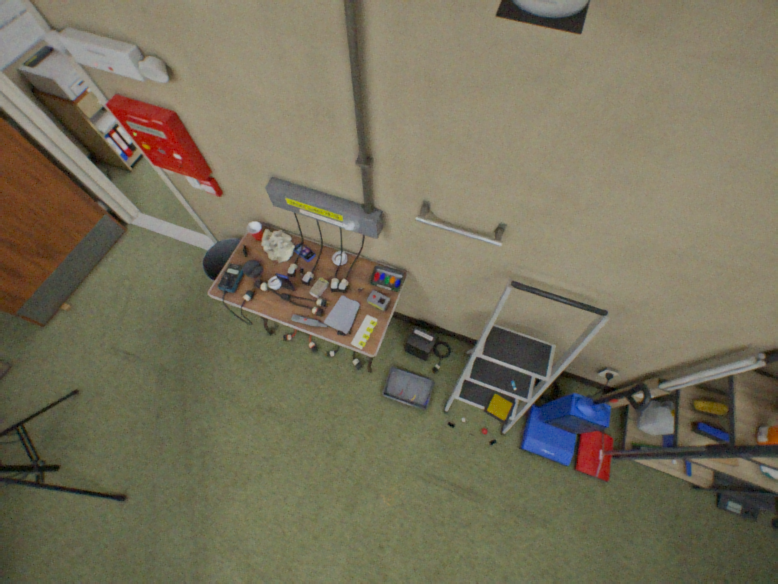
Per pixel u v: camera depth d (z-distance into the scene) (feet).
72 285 9.600
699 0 2.383
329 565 7.207
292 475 7.880
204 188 6.710
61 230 8.883
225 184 6.704
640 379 7.480
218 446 8.124
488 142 3.896
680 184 3.525
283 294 6.744
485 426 8.302
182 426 8.302
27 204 8.040
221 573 7.153
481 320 7.782
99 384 8.701
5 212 7.718
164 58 4.537
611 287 5.255
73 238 9.215
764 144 2.969
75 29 4.629
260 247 7.266
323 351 9.042
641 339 6.160
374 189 5.272
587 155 3.614
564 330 6.852
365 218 5.577
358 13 3.230
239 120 5.034
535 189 4.215
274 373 8.812
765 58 2.512
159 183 11.301
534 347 6.561
